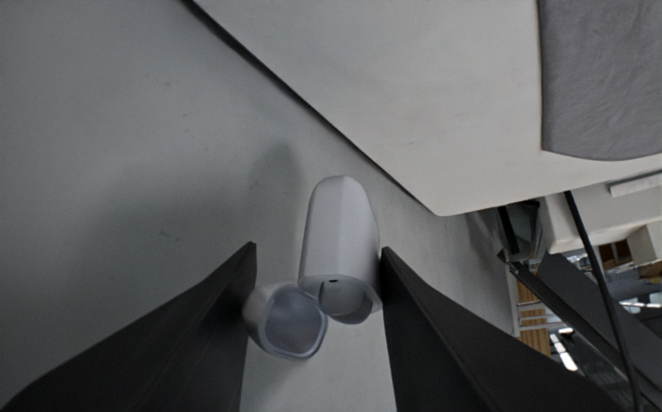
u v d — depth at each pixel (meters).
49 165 0.058
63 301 0.053
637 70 0.139
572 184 0.307
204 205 0.113
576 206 0.336
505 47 0.135
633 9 0.104
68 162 0.064
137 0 0.093
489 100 0.174
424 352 0.054
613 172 0.282
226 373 0.051
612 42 0.123
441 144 0.220
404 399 0.062
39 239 0.051
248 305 0.061
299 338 0.086
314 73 0.149
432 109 0.181
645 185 0.305
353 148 0.260
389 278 0.082
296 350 0.078
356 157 0.262
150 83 0.098
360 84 0.159
